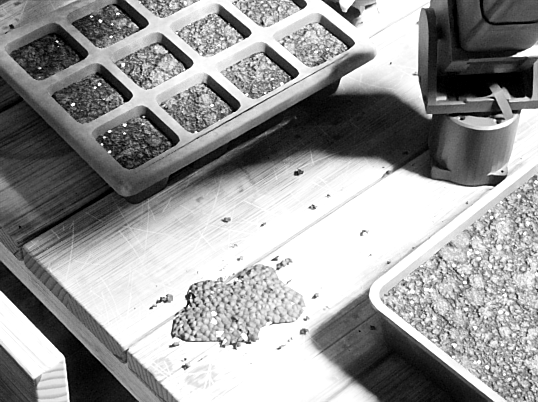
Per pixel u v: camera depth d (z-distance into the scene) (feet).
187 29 3.652
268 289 3.288
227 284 3.301
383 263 3.369
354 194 3.516
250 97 3.501
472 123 3.395
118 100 3.478
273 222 3.439
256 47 3.601
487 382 2.991
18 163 3.532
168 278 3.317
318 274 3.340
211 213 3.450
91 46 3.564
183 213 3.447
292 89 3.495
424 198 3.506
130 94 3.469
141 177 3.294
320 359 3.184
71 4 3.664
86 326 3.295
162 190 3.493
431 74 3.345
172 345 3.183
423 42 3.377
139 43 3.591
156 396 3.181
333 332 3.233
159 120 3.415
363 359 3.182
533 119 3.689
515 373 3.009
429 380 3.156
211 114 3.453
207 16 3.690
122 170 3.305
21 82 3.476
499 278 3.174
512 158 3.604
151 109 3.431
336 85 3.693
